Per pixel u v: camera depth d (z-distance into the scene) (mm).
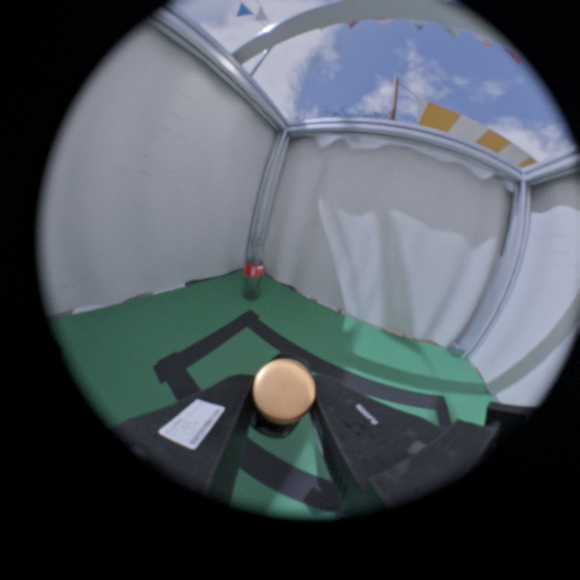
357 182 340
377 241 322
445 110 557
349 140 335
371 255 330
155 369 68
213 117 196
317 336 249
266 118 305
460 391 93
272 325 248
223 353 149
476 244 213
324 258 385
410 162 272
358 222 346
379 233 319
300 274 419
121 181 91
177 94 104
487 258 191
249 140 310
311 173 392
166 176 163
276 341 210
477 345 158
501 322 128
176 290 221
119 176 85
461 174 216
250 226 440
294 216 414
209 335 167
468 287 219
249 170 358
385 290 314
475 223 213
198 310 205
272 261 461
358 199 343
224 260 363
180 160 179
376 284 323
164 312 156
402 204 289
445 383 123
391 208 302
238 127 258
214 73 134
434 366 172
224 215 325
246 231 430
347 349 226
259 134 331
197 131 184
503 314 131
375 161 313
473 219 215
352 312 355
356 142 330
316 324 287
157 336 110
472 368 133
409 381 147
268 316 270
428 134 207
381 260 317
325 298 394
